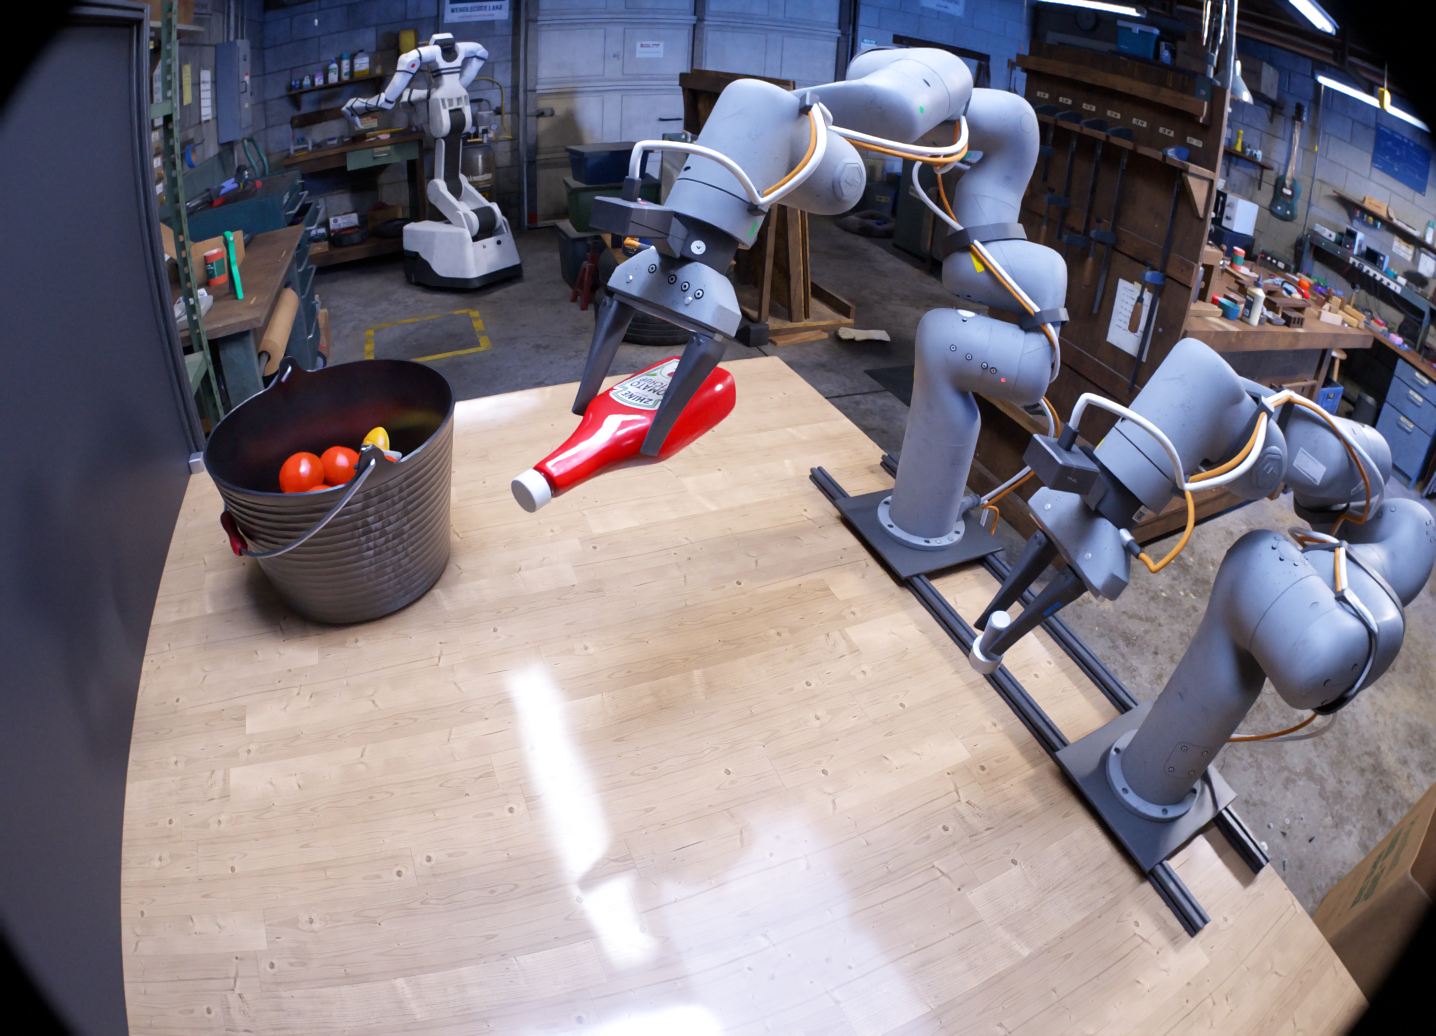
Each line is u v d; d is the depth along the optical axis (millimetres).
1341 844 1265
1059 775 721
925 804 698
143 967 441
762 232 3628
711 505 1097
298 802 644
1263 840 1337
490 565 966
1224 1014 451
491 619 885
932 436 912
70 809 461
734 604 930
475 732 747
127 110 721
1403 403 2836
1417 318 2750
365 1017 473
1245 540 528
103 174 676
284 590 816
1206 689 557
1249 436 463
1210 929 537
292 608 846
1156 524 2225
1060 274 788
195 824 593
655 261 565
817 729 777
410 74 3277
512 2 4022
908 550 989
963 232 809
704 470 1171
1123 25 4190
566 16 4189
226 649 798
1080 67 1539
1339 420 524
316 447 971
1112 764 686
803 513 1091
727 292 551
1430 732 1504
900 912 599
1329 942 845
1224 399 457
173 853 557
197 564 921
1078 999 504
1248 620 501
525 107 4553
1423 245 2676
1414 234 2616
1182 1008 470
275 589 847
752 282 3963
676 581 960
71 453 625
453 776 699
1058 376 2078
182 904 514
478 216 3742
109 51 594
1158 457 488
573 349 3321
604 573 965
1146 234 1617
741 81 514
